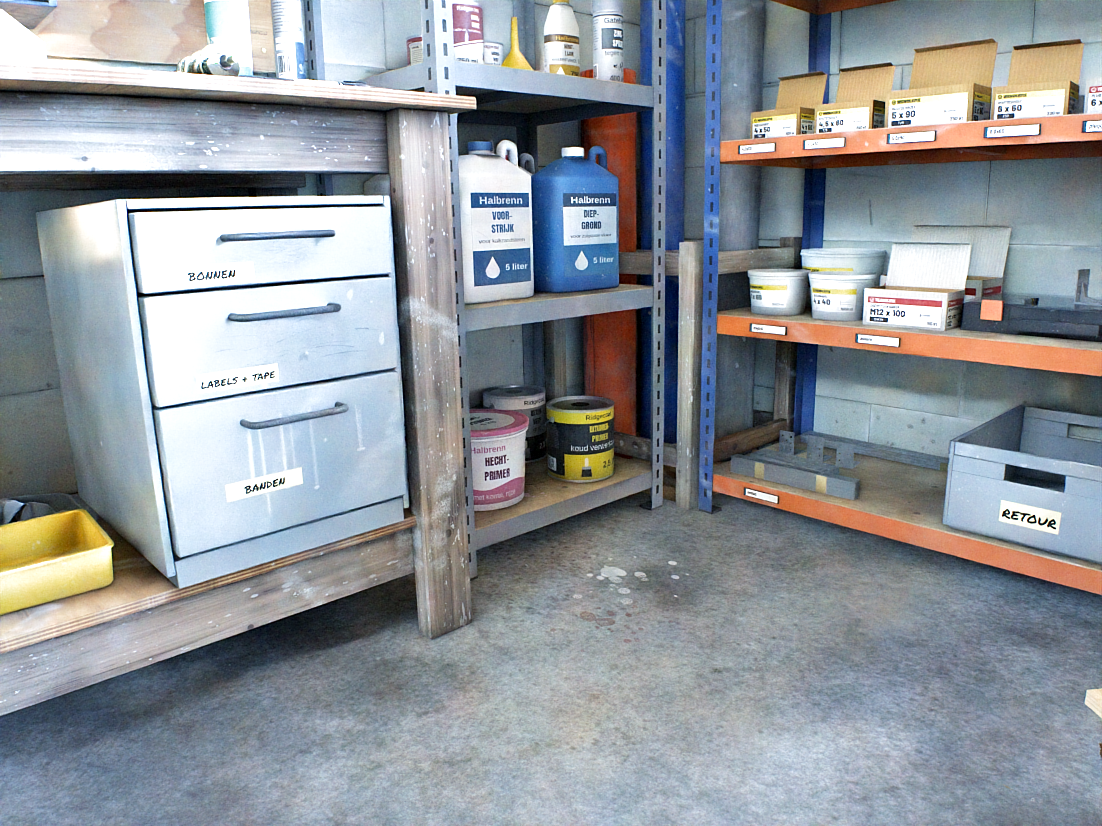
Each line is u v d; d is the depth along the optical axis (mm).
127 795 991
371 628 1410
